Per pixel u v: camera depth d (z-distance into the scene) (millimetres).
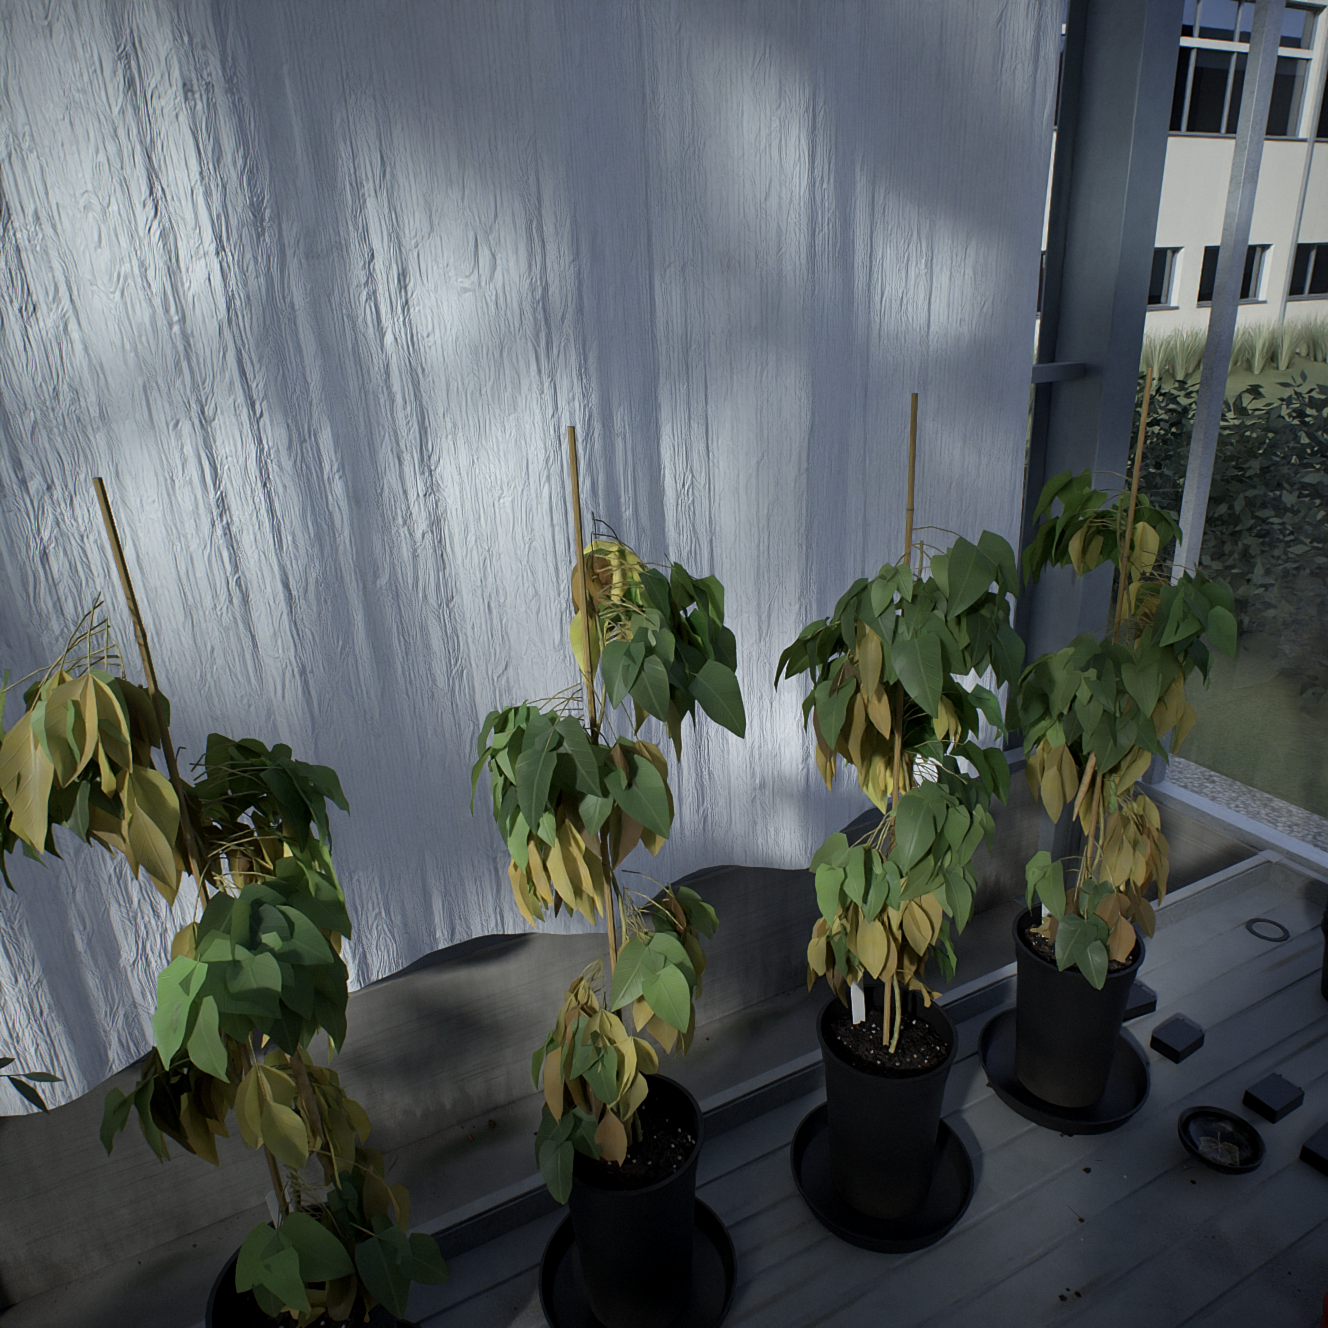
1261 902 1673
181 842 751
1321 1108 1256
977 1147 1224
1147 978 1505
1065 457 2559
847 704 900
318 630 1551
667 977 816
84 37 1223
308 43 1376
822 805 2192
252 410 1412
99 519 1443
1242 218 2126
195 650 1514
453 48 1429
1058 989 1199
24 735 577
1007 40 1824
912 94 1846
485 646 1782
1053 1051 1243
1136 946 1235
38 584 1429
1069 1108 1270
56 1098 1573
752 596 1976
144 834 593
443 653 1762
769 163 1682
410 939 1831
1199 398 2277
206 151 1293
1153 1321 1010
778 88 1645
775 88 1643
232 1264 866
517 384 1607
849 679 898
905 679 829
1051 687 1060
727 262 1750
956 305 2000
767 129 1663
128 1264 1950
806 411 1842
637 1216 936
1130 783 1085
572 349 1607
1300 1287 1036
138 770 592
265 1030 644
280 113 1361
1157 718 1051
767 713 2069
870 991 1173
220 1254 1962
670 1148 985
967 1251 1092
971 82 1849
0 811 607
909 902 946
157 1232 1971
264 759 712
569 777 743
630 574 834
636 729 766
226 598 1488
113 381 1376
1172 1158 1195
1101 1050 1231
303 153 1398
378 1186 815
